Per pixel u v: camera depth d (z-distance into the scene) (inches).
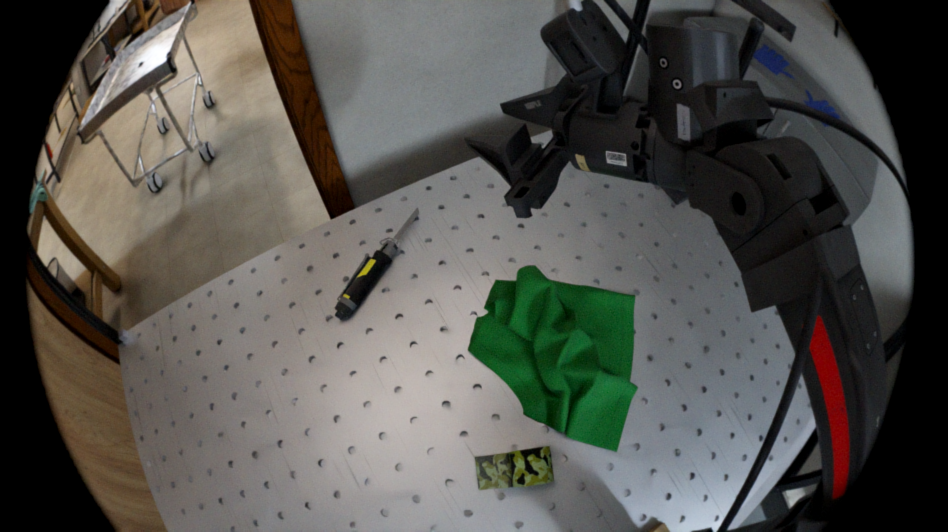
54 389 16.04
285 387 21.98
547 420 21.27
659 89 8.25
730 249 7.49
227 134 76.02
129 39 116.03
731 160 6.73
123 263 59.32
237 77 88.26
